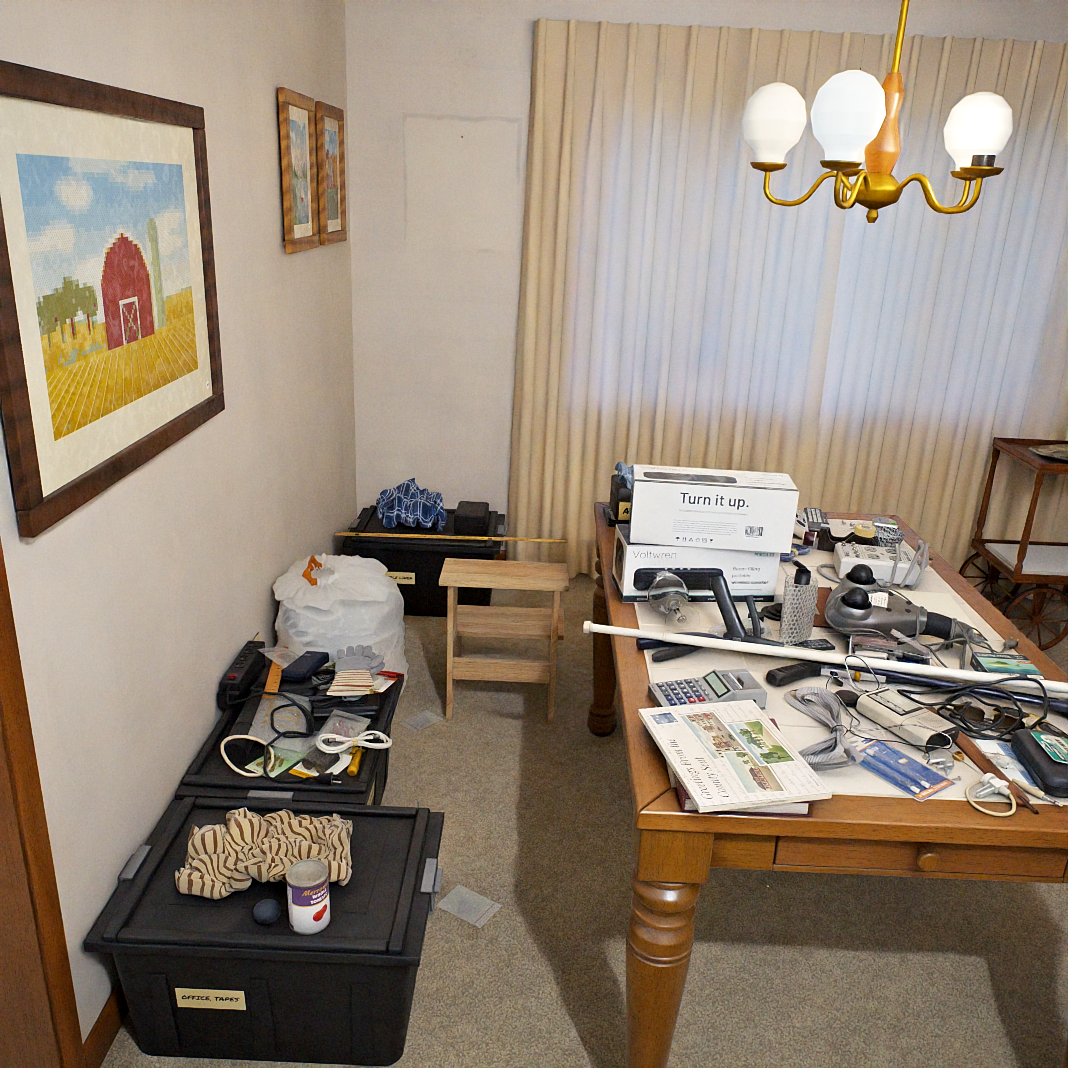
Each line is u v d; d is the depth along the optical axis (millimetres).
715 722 1617
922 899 2391
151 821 2077
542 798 2721
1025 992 2121
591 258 3753
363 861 1956
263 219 2693
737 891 2389
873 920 2311
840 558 2334
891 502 4073
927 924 2307
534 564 3062
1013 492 4116
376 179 3801
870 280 3798
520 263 3902
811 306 3802
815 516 2742
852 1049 1959
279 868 1841
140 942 1728
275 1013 1814
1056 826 1443
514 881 2391
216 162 2296
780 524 2084
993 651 1965
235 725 2318
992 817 1458
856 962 2182
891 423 4025
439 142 3749
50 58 1523
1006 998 2102
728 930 2262
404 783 2761
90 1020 1821
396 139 3748
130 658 1930
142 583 1973
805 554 2500
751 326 3829
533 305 3817
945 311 3842
